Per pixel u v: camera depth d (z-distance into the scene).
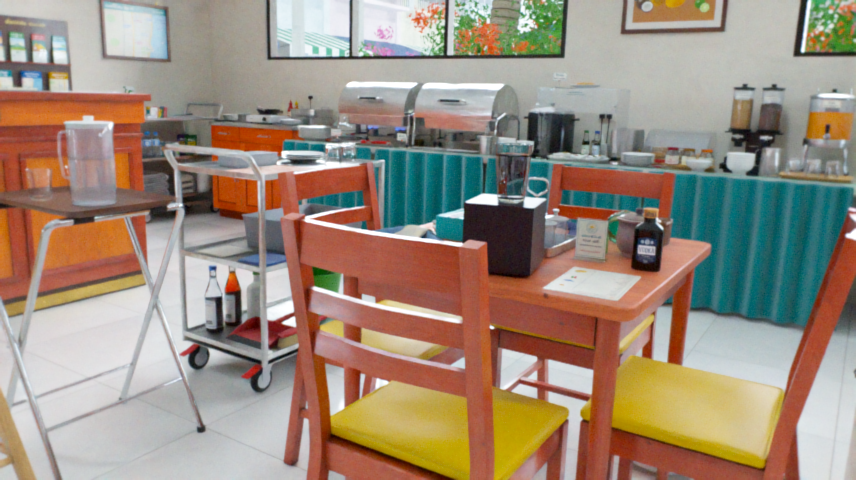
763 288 3.536
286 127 5.427
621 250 1.657
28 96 3.181
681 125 4.343
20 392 2.525
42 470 2.019
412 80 5.401
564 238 1.749
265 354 2.500
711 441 1.374
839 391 2.740
